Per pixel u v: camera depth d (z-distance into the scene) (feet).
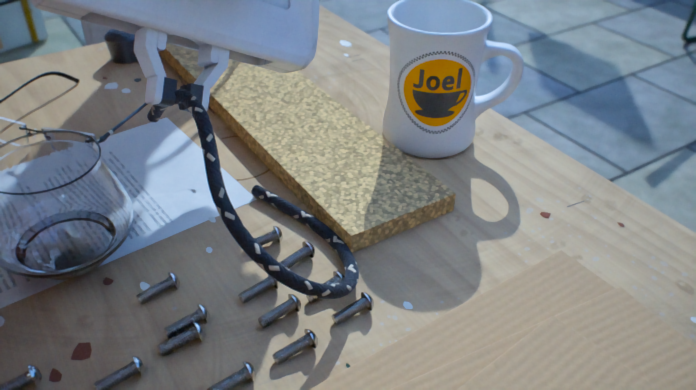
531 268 1.511
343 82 2.311
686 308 1.446
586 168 1.890
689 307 1.449
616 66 8.968
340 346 1.347
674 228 1.672
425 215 1.662
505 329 1.360
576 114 7.871
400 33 1.733
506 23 10.176
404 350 1.312
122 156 1.909
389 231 1.614
